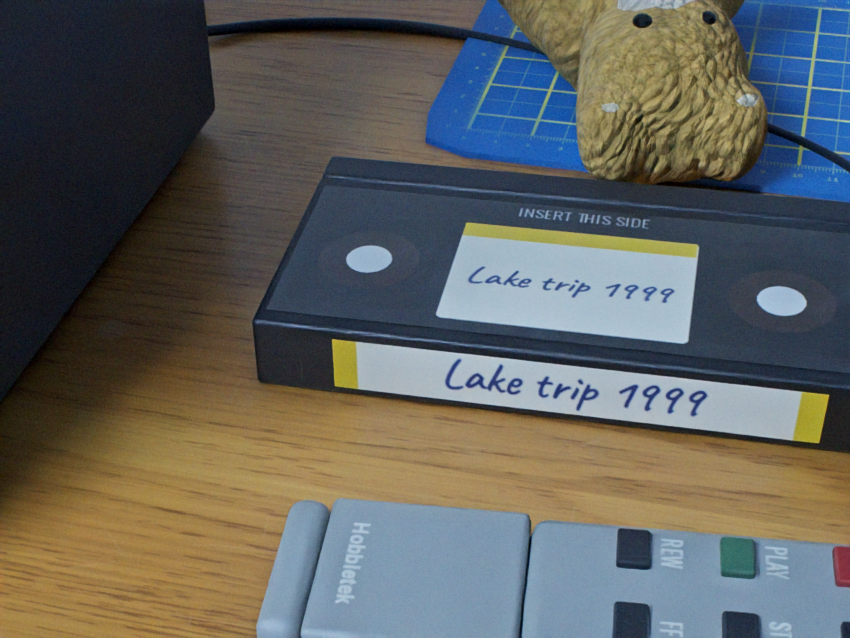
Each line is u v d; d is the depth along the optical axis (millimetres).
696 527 427
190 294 521
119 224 530
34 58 452
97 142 502
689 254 485
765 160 573
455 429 462
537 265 483
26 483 449
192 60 571
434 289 475
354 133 603
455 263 485
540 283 475
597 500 436
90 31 485
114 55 505
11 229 454
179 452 457
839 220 499
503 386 460
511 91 620
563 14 584
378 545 391
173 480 448
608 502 436
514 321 460
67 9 467
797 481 440
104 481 448
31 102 454
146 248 543
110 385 483
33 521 436
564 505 435
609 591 376
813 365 440
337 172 531
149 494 443
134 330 506
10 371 468
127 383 484
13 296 462
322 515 402
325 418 468
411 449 456
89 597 412
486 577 381
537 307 466
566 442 456
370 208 512
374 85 633
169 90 554
